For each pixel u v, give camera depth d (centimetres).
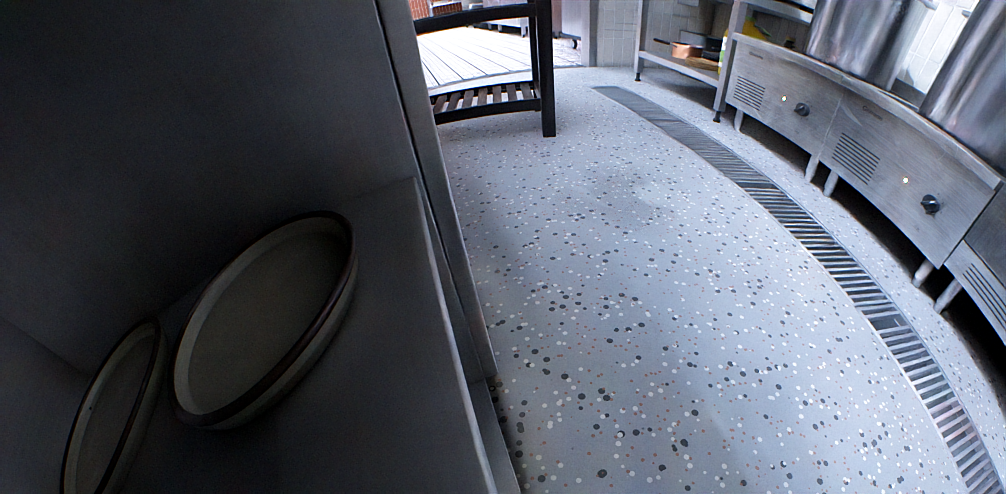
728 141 101.5
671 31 126.2
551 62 71.1
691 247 74.5
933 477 55.4
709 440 58.0
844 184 96.4
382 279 17.2
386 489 13.2
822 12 44.1
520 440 58.3
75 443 13.8
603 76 137.9
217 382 14.7
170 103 7.6
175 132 9.1
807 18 56.1
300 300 16.2
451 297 34.2
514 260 72.9
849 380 62.4
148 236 13.4
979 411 61.1
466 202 82.7
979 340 70.2
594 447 57.8
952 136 39.5
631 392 61.0
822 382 62.0
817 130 72.3
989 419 60.4
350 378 15.0
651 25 121.9
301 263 17.4
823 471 56.0
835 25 44.5
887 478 55.4
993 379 65.1
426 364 15.1
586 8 109.8
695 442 57.9
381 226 19.1
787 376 62.3
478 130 103.8
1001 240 39.4
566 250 73.8
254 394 12.9
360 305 16.6
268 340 15.3
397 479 13.4
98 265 11.9
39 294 9.5
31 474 11.3
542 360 63.4
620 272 71.1
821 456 56.9
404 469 13.5
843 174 74.7
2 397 8.8
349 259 15.4
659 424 59.0
